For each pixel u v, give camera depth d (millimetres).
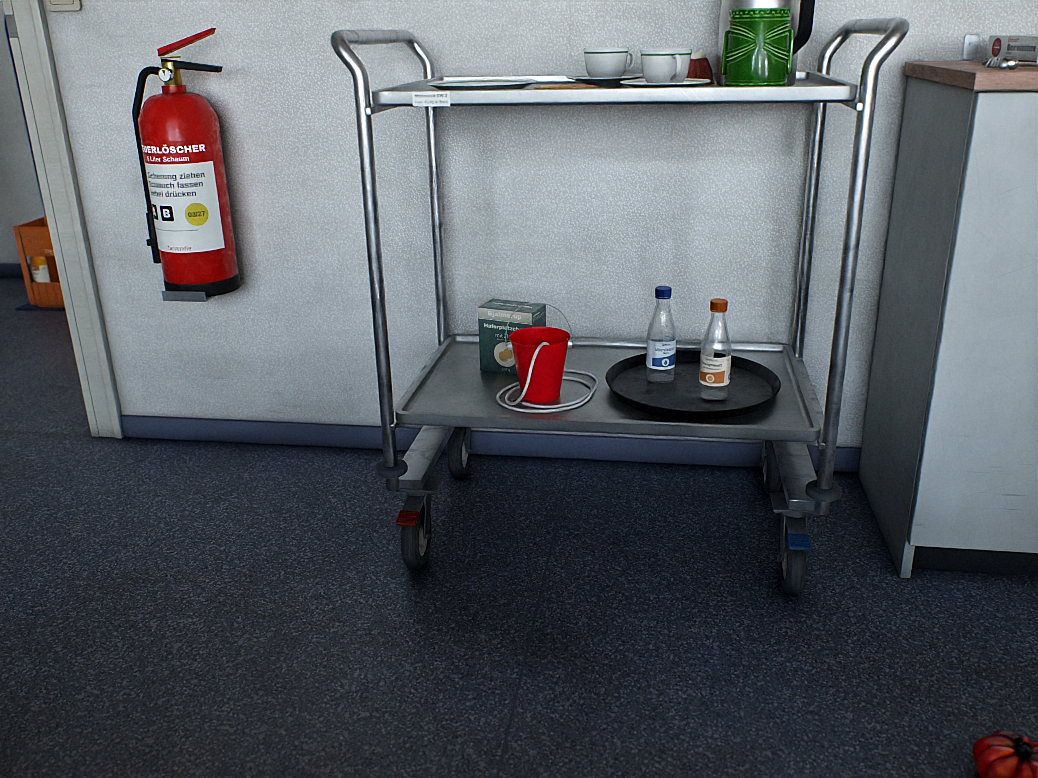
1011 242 1432
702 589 1670
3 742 1343
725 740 1316
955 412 1543
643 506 1963
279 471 2157
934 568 1712
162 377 2291
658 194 1943
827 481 1572
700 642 1526
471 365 1926
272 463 2198
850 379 2023
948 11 1738
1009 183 1402
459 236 2043
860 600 1628
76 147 2107
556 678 1449
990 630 1540
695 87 1379
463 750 1309
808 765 1269
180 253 1961
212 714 1389
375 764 1287
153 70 1900
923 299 1605
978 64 1582
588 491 2032
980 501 1592
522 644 1531
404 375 2186
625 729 1341
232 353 2236
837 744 1304
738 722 1350
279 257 2127
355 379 2210
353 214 2062
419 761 1291
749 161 1891
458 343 2063
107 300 2237
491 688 1430
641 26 1830
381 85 1950
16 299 3638
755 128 1866
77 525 1937
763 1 1543
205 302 2198
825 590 1659
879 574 1703
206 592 1694
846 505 1949
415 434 2225
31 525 1941
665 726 1345
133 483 2114
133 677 1473
